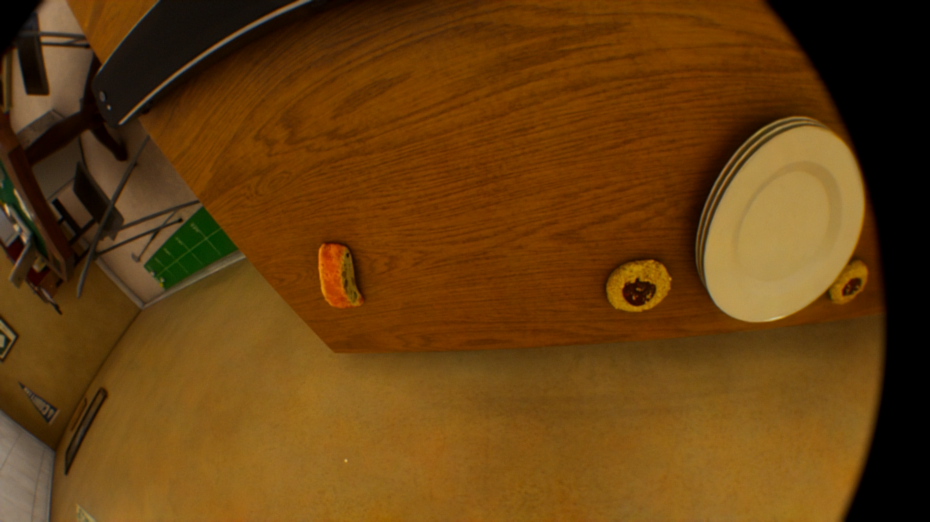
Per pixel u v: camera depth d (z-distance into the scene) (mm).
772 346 199
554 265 249
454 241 264
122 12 108
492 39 129
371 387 479
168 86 153
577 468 267
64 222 1942
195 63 132
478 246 260
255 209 296
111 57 115
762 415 173
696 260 170
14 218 583
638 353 311
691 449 209
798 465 112
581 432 291
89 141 1091
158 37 109
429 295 329
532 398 348
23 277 702
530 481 283
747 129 92
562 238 226
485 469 316
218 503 438
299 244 322
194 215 1433
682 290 213
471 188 219
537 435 314
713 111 100
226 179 270
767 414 169
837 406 97
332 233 297
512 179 202
